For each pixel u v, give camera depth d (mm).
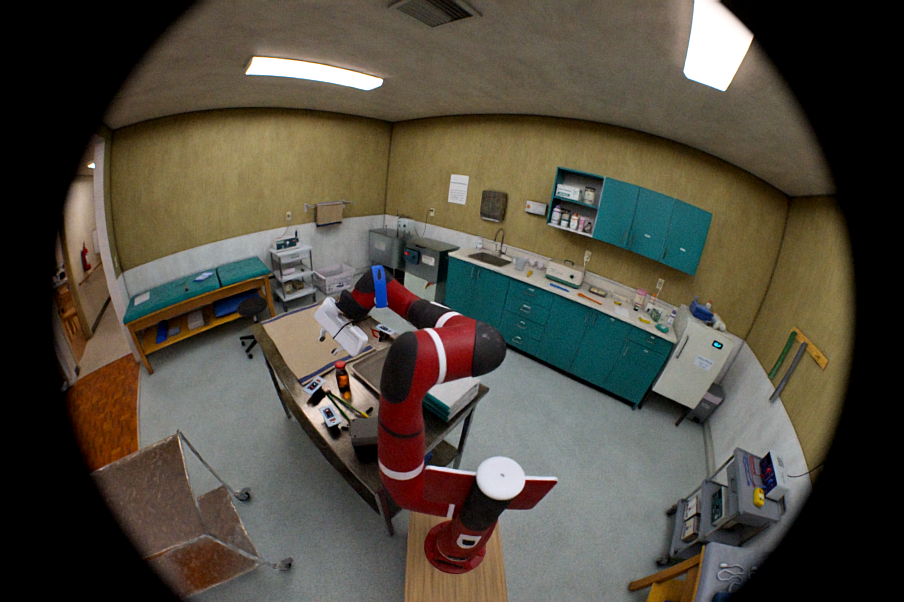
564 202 2605
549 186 2652
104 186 675
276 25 619
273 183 2657
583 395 2375
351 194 3716
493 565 580
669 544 883
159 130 1088
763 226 1248
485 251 3277
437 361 417
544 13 647
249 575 585
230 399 1663
